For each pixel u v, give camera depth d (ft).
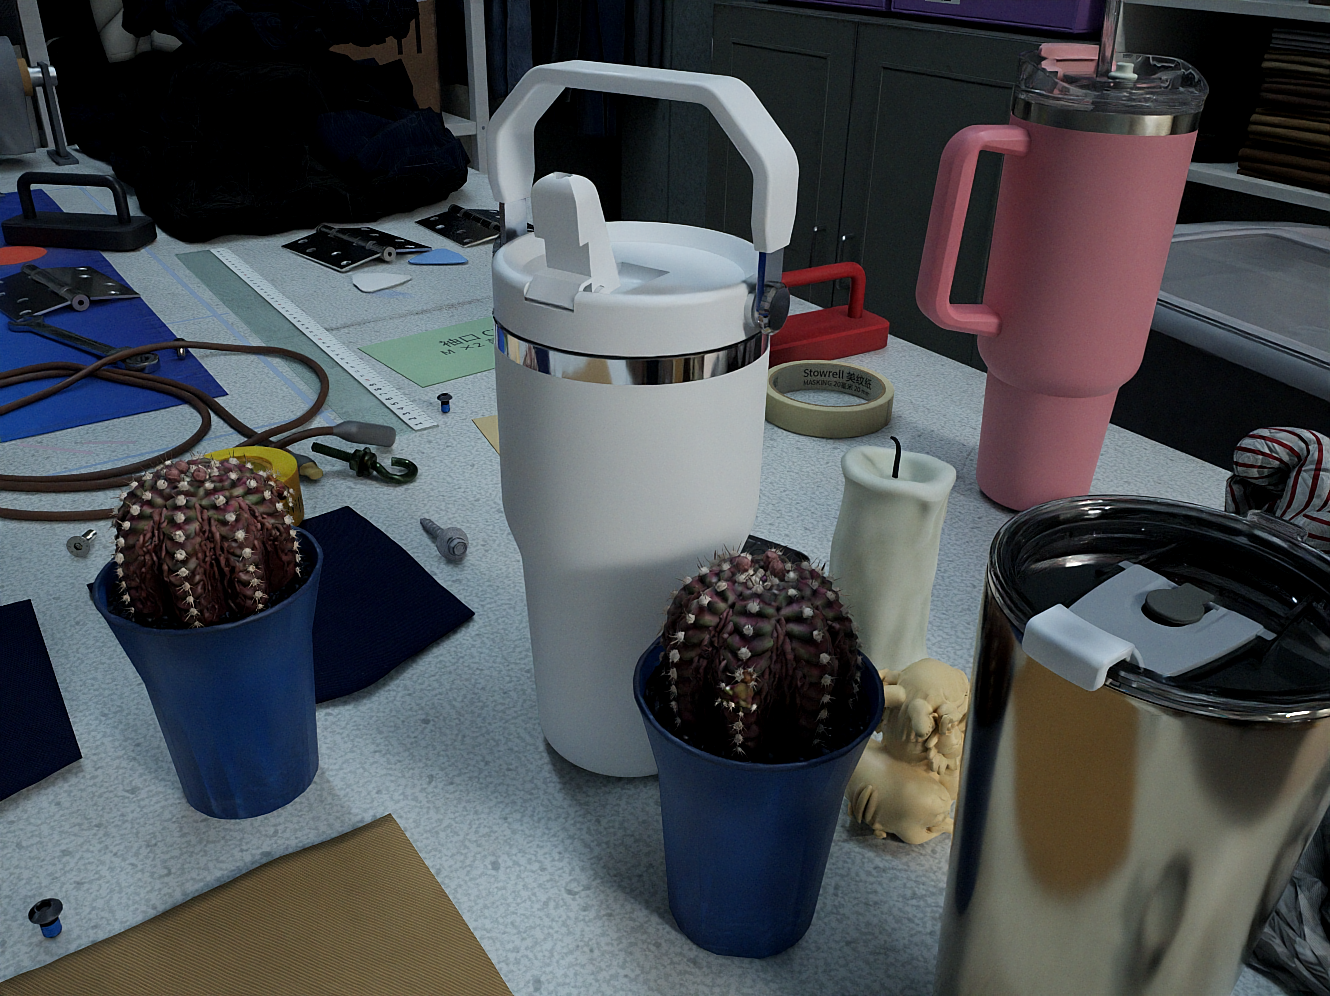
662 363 1.116
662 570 1.237
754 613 1.019
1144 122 1.696
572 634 1.317
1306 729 0.722
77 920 1.214
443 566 1.888
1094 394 1.943
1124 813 0.781
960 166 1.792
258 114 3.780
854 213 6.985
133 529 1.175
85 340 2.734
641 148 10.324
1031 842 0.849
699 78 1.086
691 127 9.640
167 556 1.170
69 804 1.370
